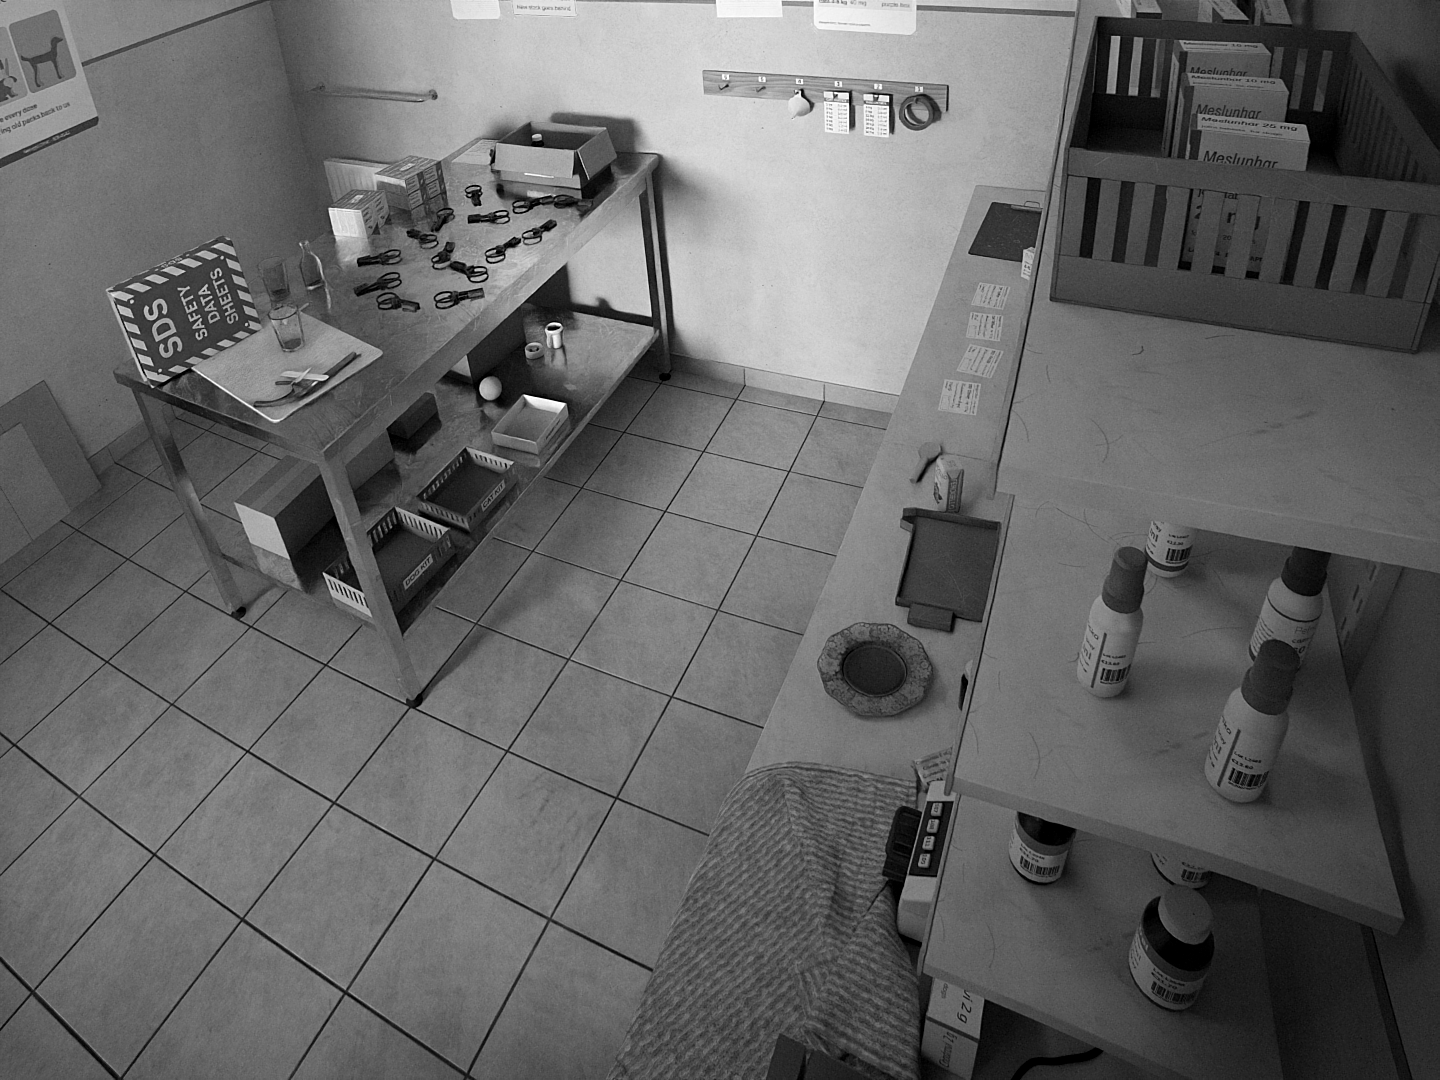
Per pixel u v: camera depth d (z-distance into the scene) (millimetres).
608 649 2329
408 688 2158
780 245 3061
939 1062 792
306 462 2539
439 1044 1494
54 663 2350
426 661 2330
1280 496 368
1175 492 380
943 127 2651
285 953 1649
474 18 3259
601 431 3186
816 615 1345
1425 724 443
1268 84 563
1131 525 679
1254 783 459
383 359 2116
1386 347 445
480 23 3256
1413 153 474
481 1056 1473
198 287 2125
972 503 1521
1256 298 471
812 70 2768
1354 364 440
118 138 3134
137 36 3164
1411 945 426
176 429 3363
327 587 2296
